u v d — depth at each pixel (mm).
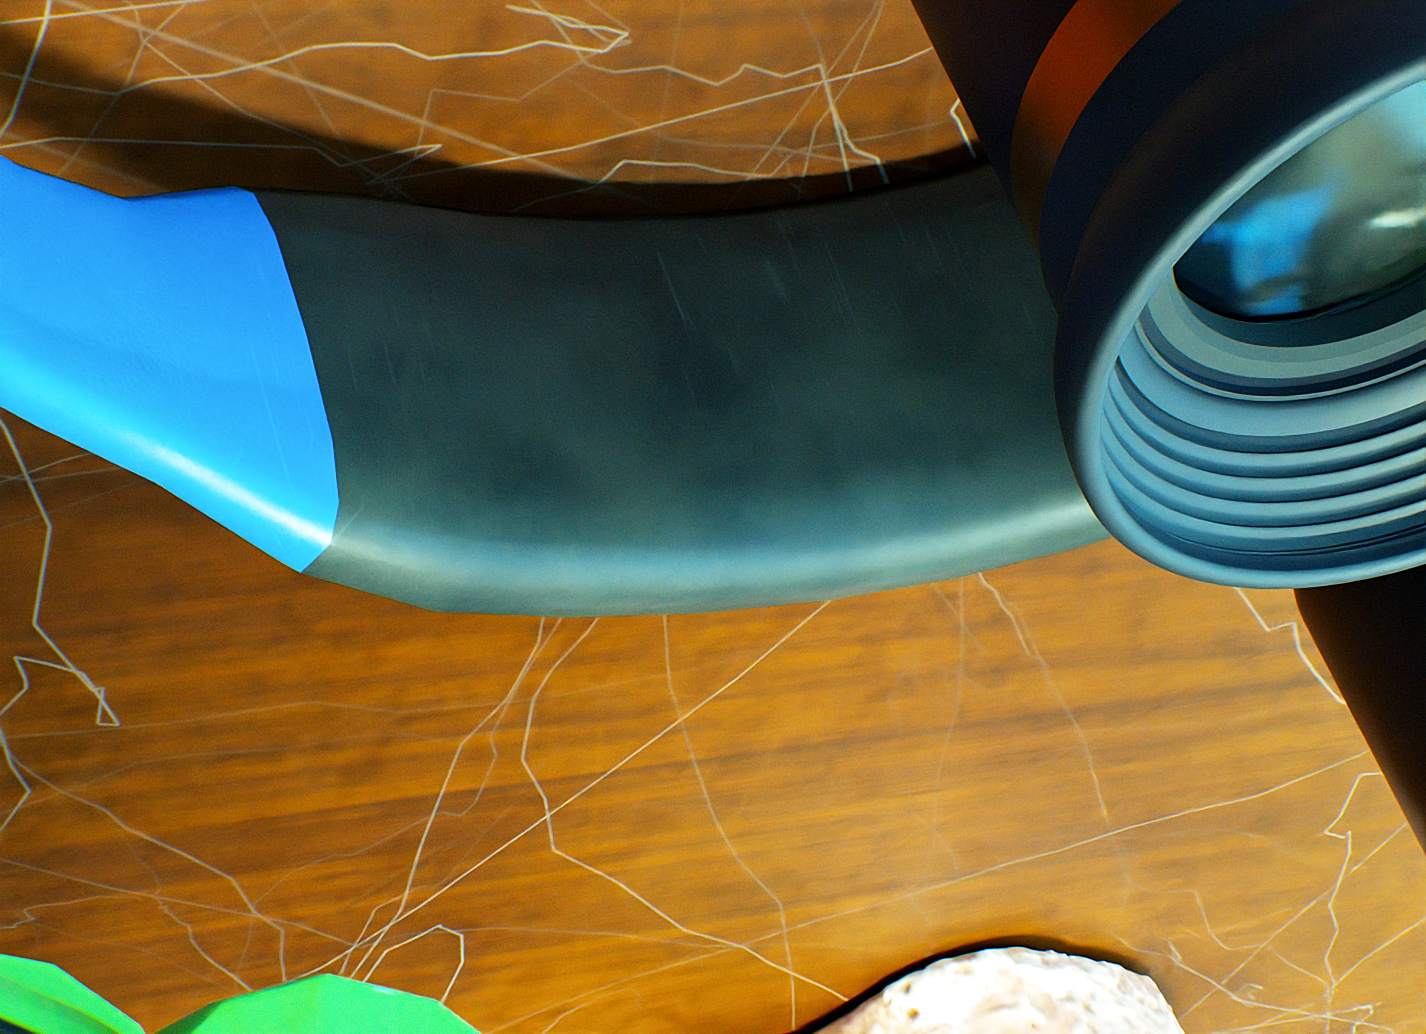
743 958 314
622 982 310
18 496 221
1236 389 153
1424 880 348
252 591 239
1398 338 154
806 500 199
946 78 214
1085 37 139
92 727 247
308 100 198
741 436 200
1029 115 144
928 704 283
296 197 193
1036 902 323
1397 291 156
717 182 216
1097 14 139
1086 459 138
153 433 171
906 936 321
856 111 214
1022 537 204
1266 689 300
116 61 190
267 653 246
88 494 223
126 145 196
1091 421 136
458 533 183
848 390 205
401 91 199
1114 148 136
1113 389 145
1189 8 134
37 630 235
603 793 279
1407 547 154
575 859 287
